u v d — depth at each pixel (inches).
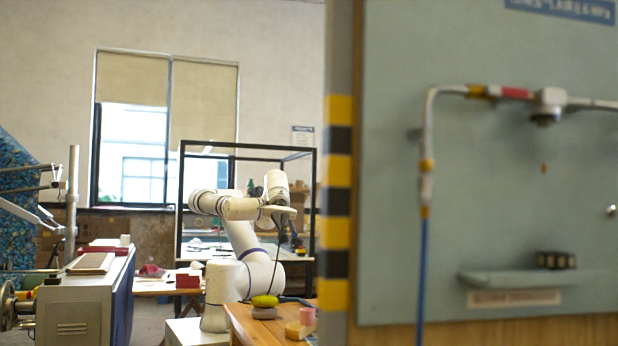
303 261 159.36
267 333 56.81
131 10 226.59
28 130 212.20
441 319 32.04
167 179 233.13
